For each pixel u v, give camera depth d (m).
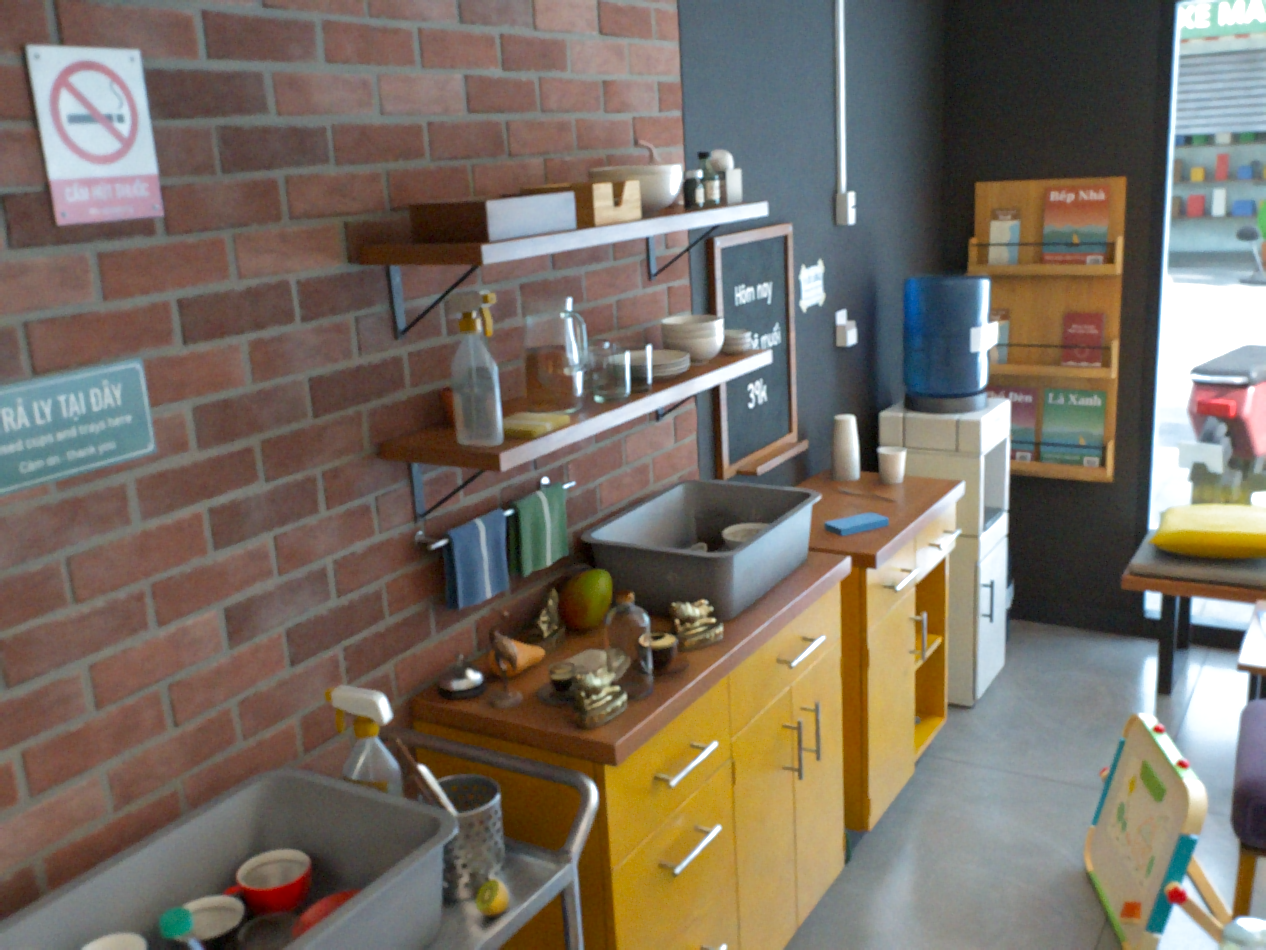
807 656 2.688
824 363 3.667
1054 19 4.131
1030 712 3.974
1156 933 2.710
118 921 1.543
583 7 2.461
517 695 2.139
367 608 2.079
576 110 2.471
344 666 2.049
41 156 1.513
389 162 2.035
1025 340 4.435
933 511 3.290
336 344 1.967
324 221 1.924
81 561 1.609
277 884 1.711
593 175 2.362
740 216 2.571
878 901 3.043
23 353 1.519
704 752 2.208
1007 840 3.270
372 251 1.968
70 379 1.568
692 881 2.304
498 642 2.108
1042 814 3.384
